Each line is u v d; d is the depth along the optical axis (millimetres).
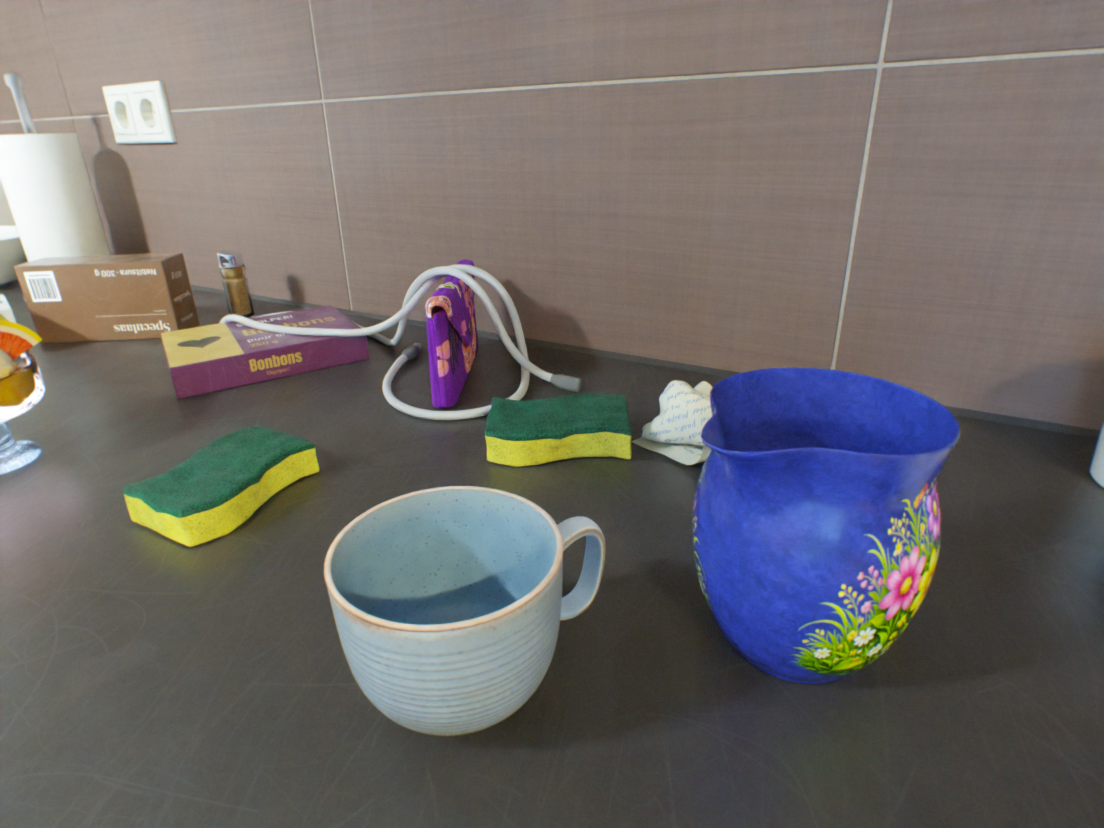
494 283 634
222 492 407
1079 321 477
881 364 558
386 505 295
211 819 241
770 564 253
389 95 731
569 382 604
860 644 258
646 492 442
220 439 478
